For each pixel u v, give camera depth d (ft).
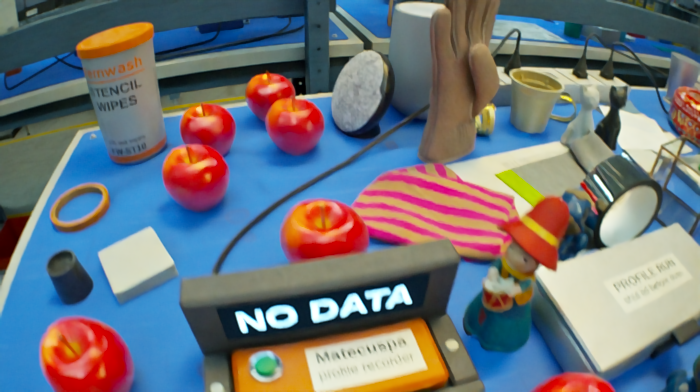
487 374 0.994
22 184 6.288
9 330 0.954
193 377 0.956
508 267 0.943
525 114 2.035
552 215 0.873
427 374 0.892
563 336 0.976
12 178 6.449
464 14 1.458
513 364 1.014
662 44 4.763
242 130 2.025
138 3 2.383
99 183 1.638
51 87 2.533
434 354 0.938
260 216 1.467
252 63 2.911
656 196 1.223
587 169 1.750
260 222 1.471
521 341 1.033
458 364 0.947
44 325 1.004
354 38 3.142
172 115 2.194
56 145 7.504
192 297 0.838
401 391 0.869
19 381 0.819
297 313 0.923
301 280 0.896
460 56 1.549
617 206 1.593
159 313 1.114
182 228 1.427
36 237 1.325
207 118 1.651
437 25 1.429
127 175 1.692
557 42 3.572
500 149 1.940
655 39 4.793
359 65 1.884
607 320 0.946
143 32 1.487
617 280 1.060
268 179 1.686
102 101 1.532
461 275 1.288
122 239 1.360
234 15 2.660
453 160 1.829
